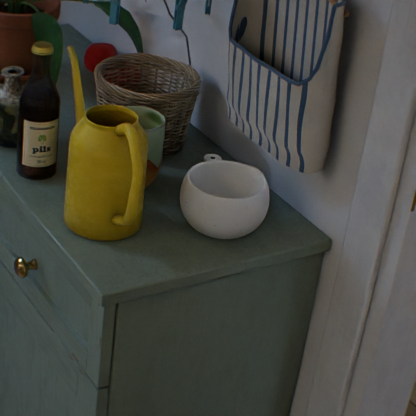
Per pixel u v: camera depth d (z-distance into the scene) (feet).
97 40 6.831
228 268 4.795
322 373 5.283
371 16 4.580
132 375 4.861
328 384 5.255
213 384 5.200
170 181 5.388
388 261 4.775
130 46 6.469
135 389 4.918
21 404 5.812
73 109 5.978
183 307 4.821
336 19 4.504
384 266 4.805
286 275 5.093
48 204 5.053
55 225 4.899
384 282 4.823
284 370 5.448
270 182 5.460
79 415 5.040
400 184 4.617
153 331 4.793
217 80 5.713
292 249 4.968
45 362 5.368
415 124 4.469
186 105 5.486
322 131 4.789
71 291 4.910
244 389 5.349
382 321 4.884
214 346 5.065
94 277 4.574
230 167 5.093
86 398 4.925
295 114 4.744
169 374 4.992
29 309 5.350
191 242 4.912
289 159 4.926
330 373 5.225
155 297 4.696
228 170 5.106
